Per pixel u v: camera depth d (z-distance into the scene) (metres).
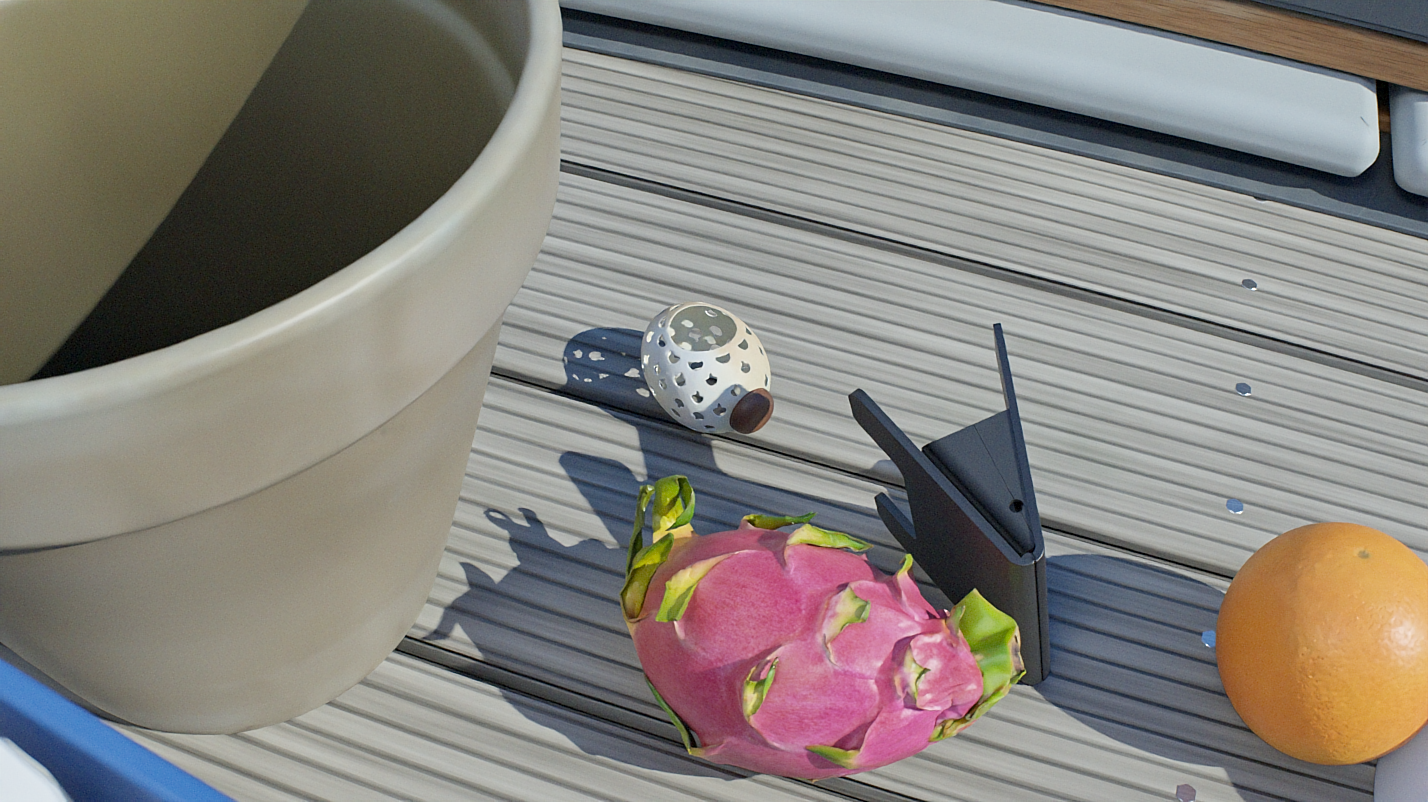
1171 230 0.637
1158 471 0.545
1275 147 0.637
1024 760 0.462
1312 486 0.541
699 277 0.610
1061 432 0.557
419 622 0.493
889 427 0.439
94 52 0.463
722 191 0.647
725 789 0.455
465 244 0.319
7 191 0.466
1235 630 0.439
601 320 0.592
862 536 0.521
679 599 0.420
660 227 0.631
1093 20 0.668
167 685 0.407
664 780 0.456
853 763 0.405
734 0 0.678
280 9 0.462
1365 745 0.420
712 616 0.418
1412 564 0.424
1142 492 0.538
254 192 0.501
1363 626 0.411
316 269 0.514
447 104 0.443
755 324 0.593
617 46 0.714
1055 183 0.657
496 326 0.392
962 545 0.442
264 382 0.294
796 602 0.413
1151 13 0.655
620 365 0.576
